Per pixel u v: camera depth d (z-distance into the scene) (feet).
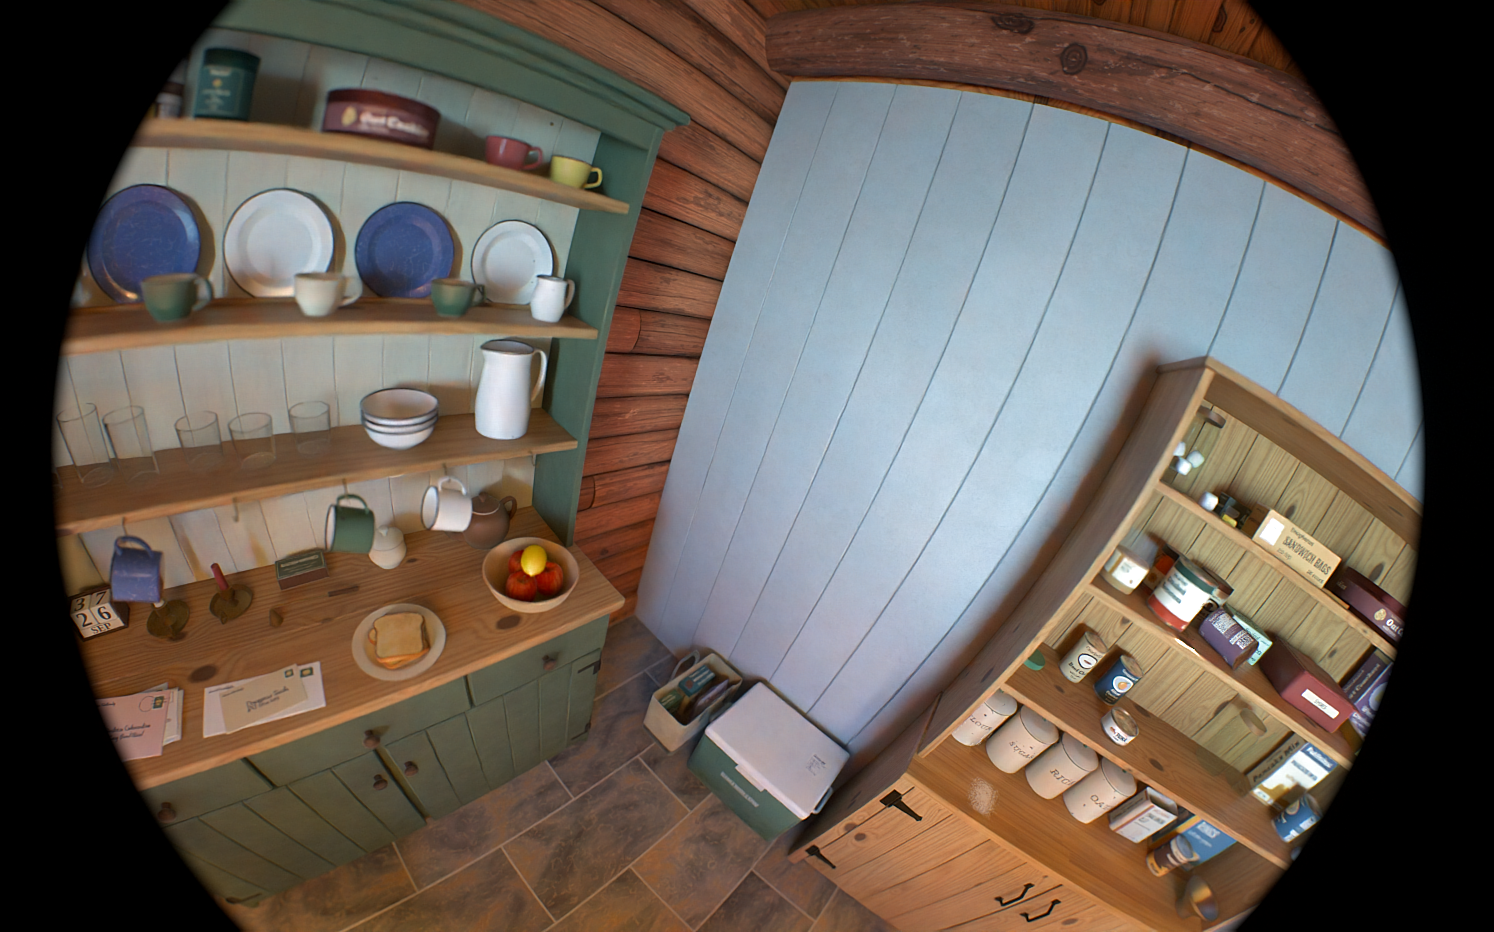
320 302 1.462
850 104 3.274
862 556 4.023
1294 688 1.207
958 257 3.034
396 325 1.774
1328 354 1.298
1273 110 0.946
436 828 2.824
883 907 2.955
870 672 4.114
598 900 2.819
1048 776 2.517
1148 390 2.281
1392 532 0.979
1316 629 1.397
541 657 2.898
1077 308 2.527
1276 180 1.296
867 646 4.104
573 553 3.602
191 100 0.682
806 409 4.191
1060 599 2.184
